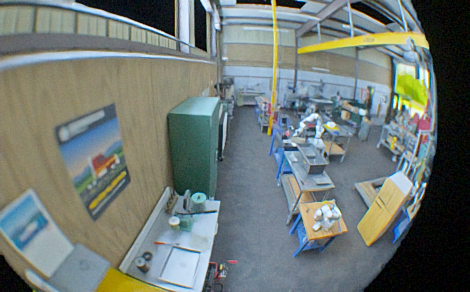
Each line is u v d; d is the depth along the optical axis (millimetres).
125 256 886
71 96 600
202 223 1357
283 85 8773
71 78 589
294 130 3545
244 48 8697
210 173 1902
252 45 8537
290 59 8220
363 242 990
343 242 1241
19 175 314
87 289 279
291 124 6278
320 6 4398
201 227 1310
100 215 739
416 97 19868
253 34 8509
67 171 566
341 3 3006
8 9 231
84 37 620
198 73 3136
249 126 6249
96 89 760
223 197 2787
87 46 653
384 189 1028
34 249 246
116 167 938
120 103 977
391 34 1330
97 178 762
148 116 1353
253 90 9296
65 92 563
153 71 1385
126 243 937
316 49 5542
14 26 315
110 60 842
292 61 8222
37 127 425
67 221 501
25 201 310
